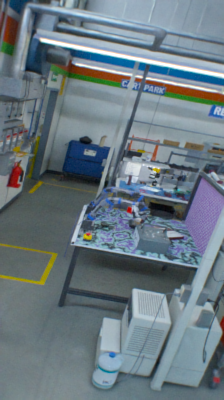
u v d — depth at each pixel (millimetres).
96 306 3685
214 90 6451
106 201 3572
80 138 8182
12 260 4279
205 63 3901
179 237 3947
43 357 2875
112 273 4423
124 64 8022
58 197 7038
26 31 3826
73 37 3886
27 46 4001
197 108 8252
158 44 4315
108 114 8361
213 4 7606
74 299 3732
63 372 2763
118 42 4838
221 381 2987
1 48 3796
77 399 2546
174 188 5860
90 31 4670
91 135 8522
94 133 8505
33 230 5246
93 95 8245
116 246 3451
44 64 4374
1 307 3387
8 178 5540
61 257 4581
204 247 3612
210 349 2737
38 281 3937
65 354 2952
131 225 3894
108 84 8160
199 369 2797
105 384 2664
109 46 3896
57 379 2687
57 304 3593
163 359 2691
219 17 7676
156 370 2970
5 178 5373
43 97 5055
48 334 3146
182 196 5374
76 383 2684
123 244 3531
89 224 3668
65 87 8158
